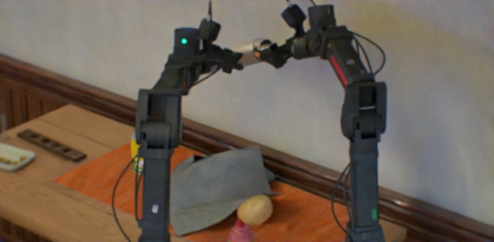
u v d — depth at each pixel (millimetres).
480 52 2458
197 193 2757
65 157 2977
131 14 3135
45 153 3005
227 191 2779
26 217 2689
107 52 3256
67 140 3083
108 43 3240
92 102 3334
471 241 2626
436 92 2568
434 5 2491
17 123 3643
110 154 3003
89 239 2589
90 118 3223
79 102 3393
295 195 2801
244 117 2991
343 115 2266
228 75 2975
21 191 2803
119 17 3171
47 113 3519
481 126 2522
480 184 2578
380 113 2248
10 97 3624
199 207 2722
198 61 2431
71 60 3375
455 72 2517
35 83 3495
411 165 2687
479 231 2585
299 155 2910
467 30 2459
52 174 2891
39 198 2770
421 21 2528
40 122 3192
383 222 2682
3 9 3503
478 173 2571
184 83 2341
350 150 2288
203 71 2503
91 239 2589
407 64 2593
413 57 2576
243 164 2813
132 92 3247
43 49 3443
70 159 2965
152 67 3155
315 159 2879
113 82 3285
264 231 2632
